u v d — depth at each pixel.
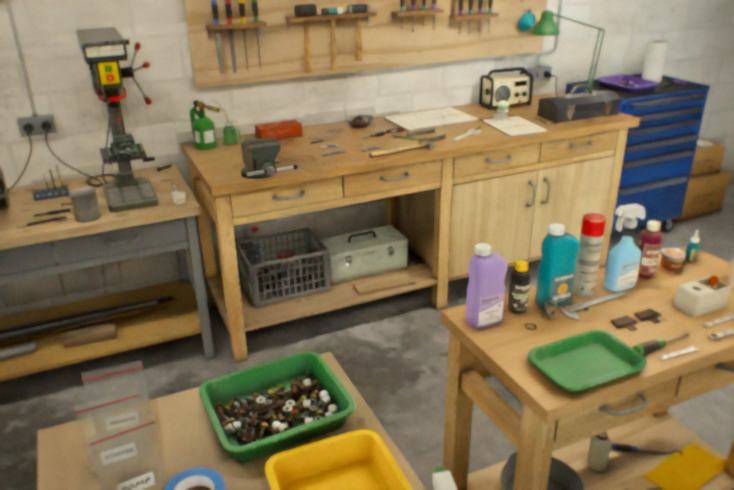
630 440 2.325
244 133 3.298
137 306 3.155
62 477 1.329
